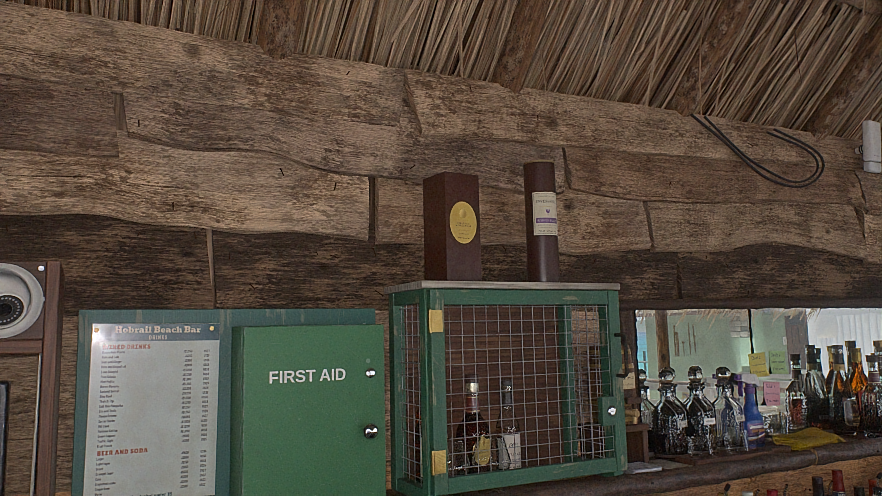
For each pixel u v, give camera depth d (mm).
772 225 2456
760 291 2418
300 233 1714
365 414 1522
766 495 2266
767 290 2432
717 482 1839
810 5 2424
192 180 1601
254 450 1409
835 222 2627
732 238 2357
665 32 2280
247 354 1426
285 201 1688
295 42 1750
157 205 1557
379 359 1552
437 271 1711
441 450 1511
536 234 1856
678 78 2441
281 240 1692
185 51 1638
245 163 1669
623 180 2171
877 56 2449
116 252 1524
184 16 1757
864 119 2867
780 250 2486
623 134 2188
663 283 2226
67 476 1404
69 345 1447
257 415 1420
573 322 2028
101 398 1413
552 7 2070
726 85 2616
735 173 2412
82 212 1485
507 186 1962
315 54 1943
